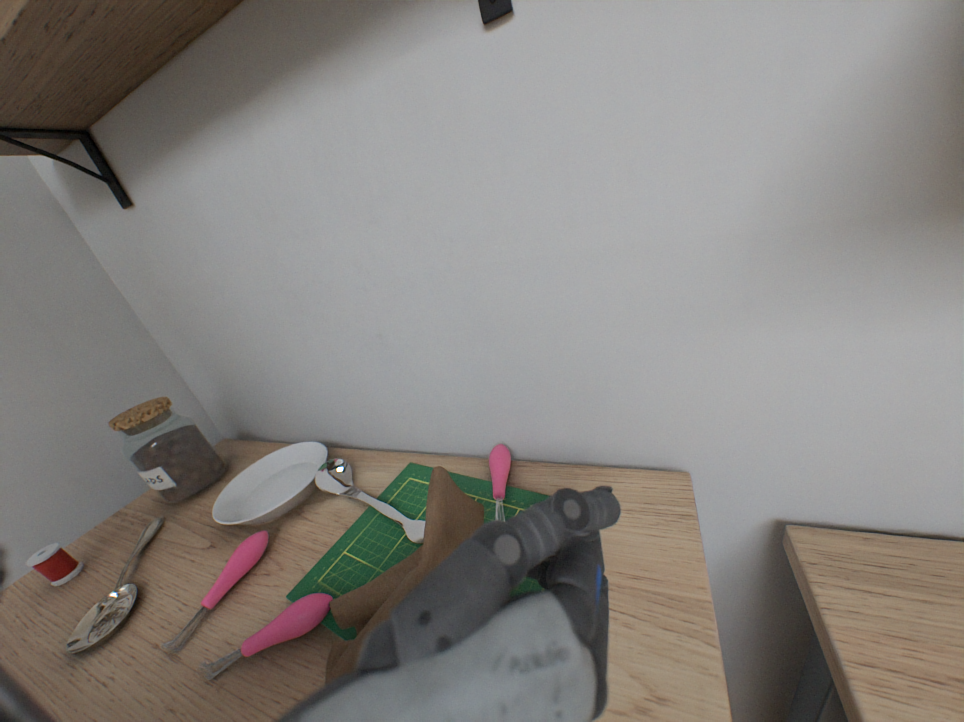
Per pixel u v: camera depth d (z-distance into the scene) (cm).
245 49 29.5
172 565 37.7
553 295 31.0
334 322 42.0
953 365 23.5
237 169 35.9
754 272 25.0
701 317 27.7
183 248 44.9
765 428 30.3
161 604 33.3
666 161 23.6
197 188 39.1
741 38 19.6
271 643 26.3
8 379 44.8
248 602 31.3
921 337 23.4
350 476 43.4
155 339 58.9
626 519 30.0
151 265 49.1
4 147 38.3
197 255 44.6
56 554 38.6
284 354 48.4
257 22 28.1
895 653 22.5
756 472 32.6
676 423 33.0
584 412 36.0
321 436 55.6
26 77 28.5
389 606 22.1
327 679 22.1
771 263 24.4
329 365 46.2
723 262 25.3
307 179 33.7
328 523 38.0
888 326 23.8
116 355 54.8
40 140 39.2
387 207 32.3
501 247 30.5
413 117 27.7
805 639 41.2
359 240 35.1
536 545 16.0
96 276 53.2
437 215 31.0
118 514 49.3
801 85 19.7
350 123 29.6
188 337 54.9
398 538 33.6
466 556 14.8
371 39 26.0
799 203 22.3
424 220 31.7
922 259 21.5
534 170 26.6
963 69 17.4
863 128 19.7
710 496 35.7
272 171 34.6
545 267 30.0
